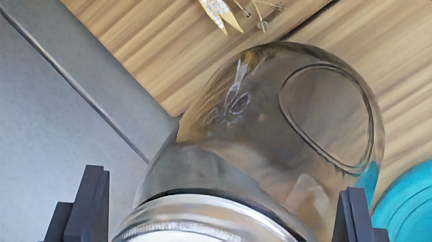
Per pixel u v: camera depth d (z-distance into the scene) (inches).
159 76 15.76
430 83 14.22
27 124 22.69
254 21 14.63
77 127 23.90
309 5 14.18
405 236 15.38
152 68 15.72
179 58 15.44
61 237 10.03
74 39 25.56
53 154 22.80
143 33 15.41
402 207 15.11
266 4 14.41
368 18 13.99
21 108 22.83
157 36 15.35
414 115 14.59
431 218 14.91
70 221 9.76
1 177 21.25
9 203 21.02
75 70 24.92
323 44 14.46
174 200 10.78
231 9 14.65
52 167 22.55
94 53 25.86
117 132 25.09
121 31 15.53
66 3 15.60
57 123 23.45
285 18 14.43
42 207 21.66
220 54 15.14
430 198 14.89
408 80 14.31
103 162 23.92
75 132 23.75
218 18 14.57
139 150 25.19
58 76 24.39
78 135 23.77
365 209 10.41
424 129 14.66
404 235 15.38
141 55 15.65
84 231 9.71
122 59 15.82
